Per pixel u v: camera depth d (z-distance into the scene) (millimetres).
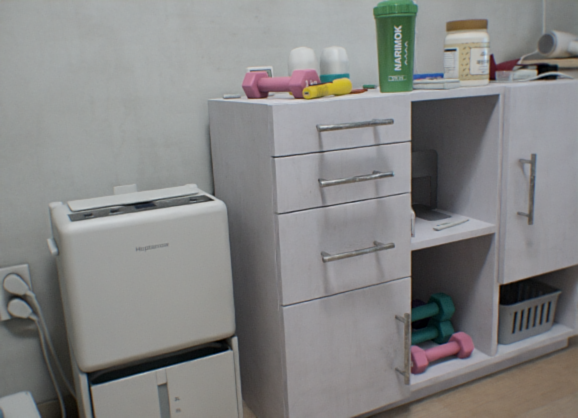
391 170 1227
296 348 1207
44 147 1311
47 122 1304
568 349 1657
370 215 1225
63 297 1231
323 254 1178
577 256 1542
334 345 1248
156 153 1424
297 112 1107
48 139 1312
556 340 1601
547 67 1509
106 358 1136
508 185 1383
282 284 1164
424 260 1694
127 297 1131
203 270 1190
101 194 1385
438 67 1742
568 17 1936
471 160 1462
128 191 1319
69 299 1096
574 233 1520
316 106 1122
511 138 1359
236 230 1355
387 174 1171
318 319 1217
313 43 1550
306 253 1174
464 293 1558
